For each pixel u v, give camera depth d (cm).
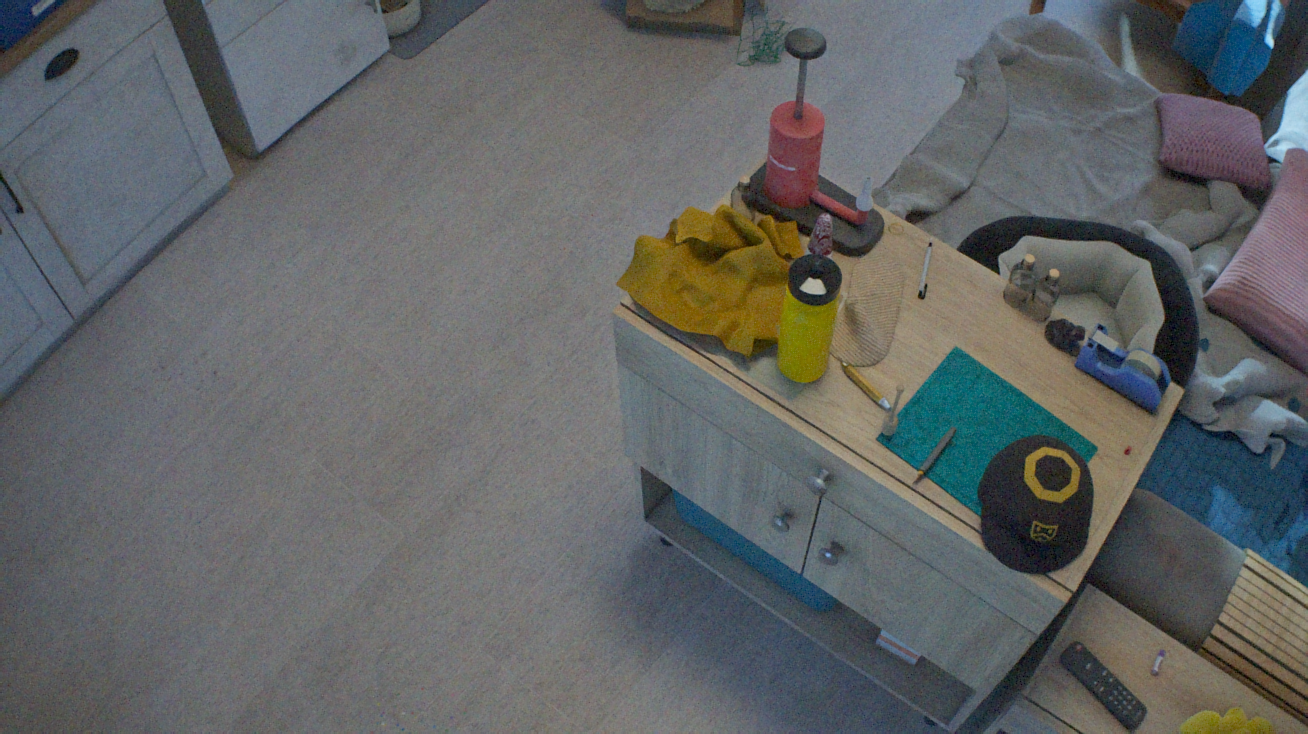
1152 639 167.7
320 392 261.0
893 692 209.8
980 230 206.3
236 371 264.5
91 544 238.8
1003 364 160.9
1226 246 222.6
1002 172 238.7
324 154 303.2
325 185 296.7
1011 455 144.3
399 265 281.0
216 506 244.6
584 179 295.4
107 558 237.0
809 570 187.8
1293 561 186.6
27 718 214.6
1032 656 190.4
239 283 279.2
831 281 143.0
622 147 301.5
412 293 276.2
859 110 308.9
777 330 164.4
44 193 233.9
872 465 152.6
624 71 318.1
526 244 283.8
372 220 289.4
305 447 253.0
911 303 166.9
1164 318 194.1
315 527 242.0
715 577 235.4
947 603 163.3
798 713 219.0
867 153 299.8
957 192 231.7
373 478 248.6
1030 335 163.6
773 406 157.8
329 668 224.3
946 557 153.6
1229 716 156.9
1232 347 208.9
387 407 258.6
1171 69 322.2
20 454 251.8
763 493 177.7
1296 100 260.8
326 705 219.8
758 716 218.9
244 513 243.7
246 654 225.5
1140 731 159.4
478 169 298.2
